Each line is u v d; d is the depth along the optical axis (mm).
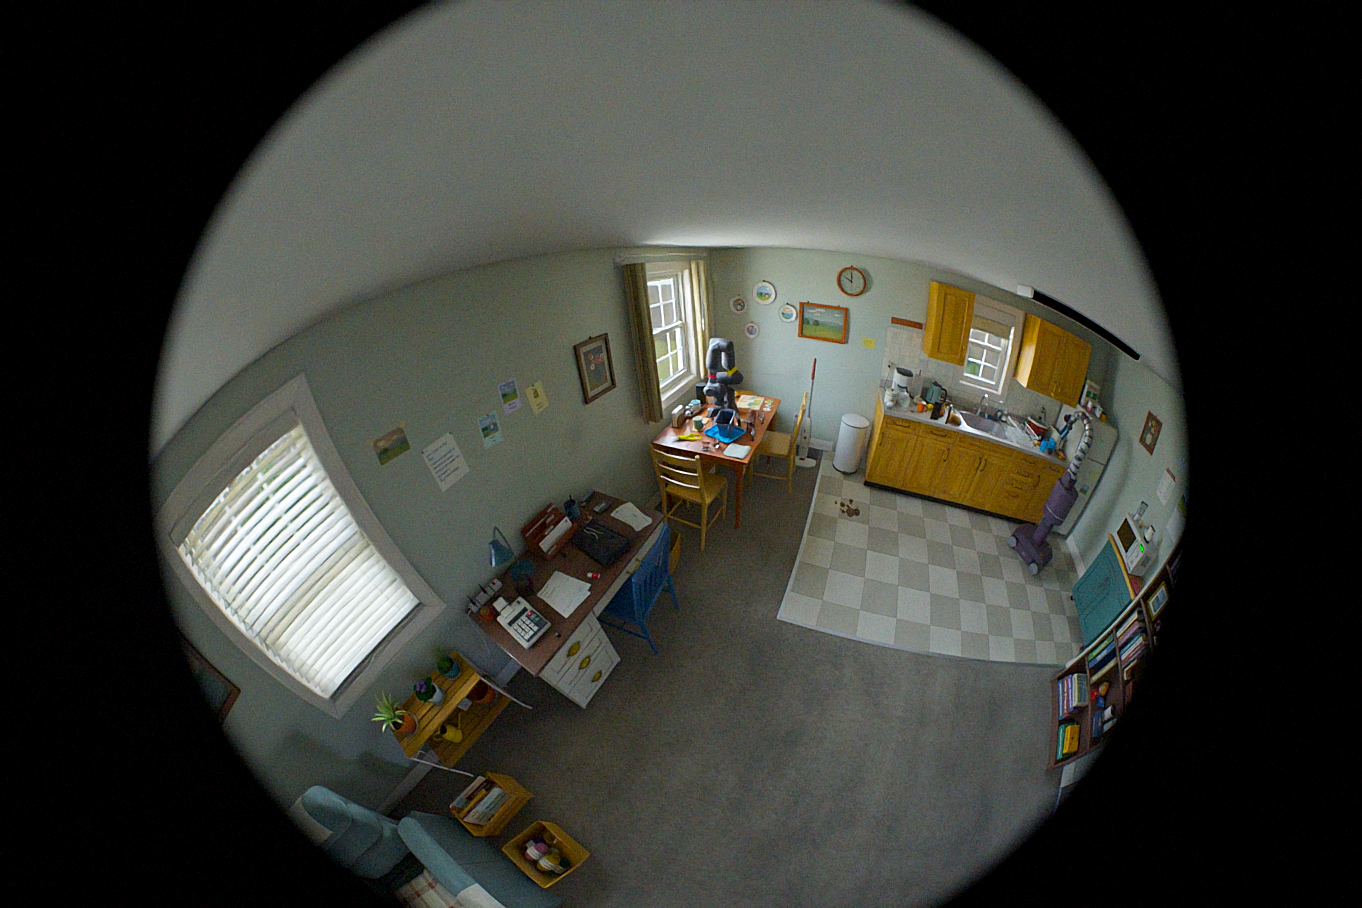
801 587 2133
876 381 2819
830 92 120
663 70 117
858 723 1227
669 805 1015
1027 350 1539
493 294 1192
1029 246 277
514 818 858
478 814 717
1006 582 1593
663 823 920
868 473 2803
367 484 870
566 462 1902
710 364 2461
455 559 1299
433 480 1151
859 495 2845
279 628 450
